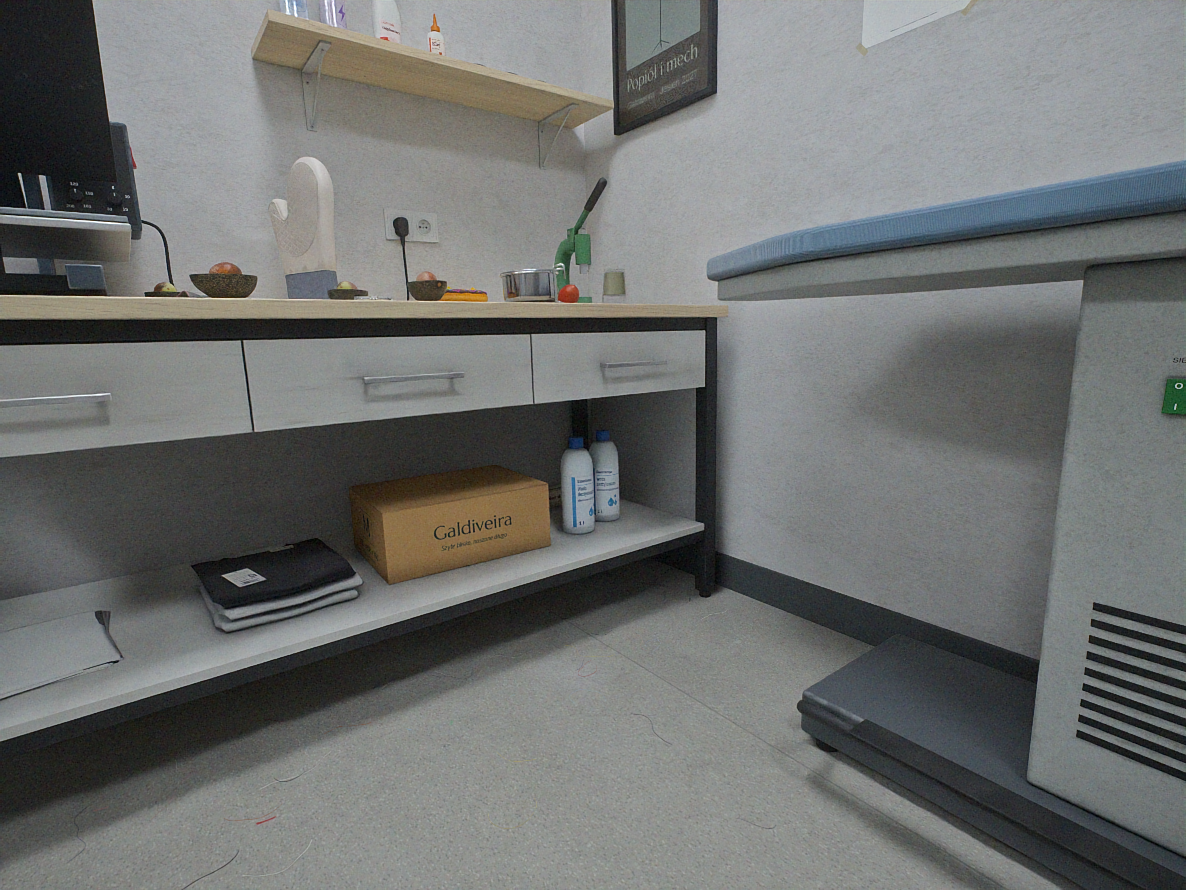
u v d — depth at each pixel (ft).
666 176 5.774
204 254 4.735
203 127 4.630
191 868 2.852
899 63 4.007
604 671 4.435
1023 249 2.340
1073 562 2.531
